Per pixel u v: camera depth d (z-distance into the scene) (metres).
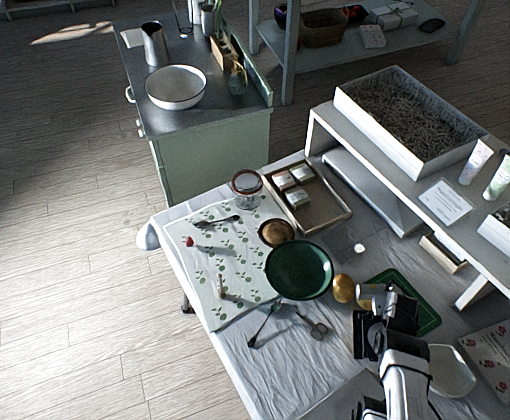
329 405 0.918
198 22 1.822
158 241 1.367
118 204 2.209
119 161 2.407
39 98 2.767
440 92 2.771
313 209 1.261
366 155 1.137
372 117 1.138
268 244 1.156
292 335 1.027
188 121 1.437
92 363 1.701
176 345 1.740
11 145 2.493
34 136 2.541
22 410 1.603
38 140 2.519
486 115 2.621
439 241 1.154
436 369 0.967
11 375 1.681
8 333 1.786
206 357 1.708
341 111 1.247
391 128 1.162
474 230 0.981
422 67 2.948
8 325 1.807
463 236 0.971
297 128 2.572
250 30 2.954
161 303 1.856
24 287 1.916
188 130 1.429
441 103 1.181
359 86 1.255
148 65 1.645
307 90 2.807
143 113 1.465
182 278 1.186
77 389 1.643
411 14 2.837
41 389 1.646
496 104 2.684
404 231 1.180
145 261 1.990
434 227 1.002
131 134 2.549
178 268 1.160
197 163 1.589
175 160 1.539
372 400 0.798
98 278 1.938
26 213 2.178
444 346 0.978
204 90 1.456
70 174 2.346
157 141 1.445
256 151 1.650
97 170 2.364
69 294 1.890
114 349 1.734
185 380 1.654
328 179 1.346
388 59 3.016
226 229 1.224
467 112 2.642
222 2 3.562
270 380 0.963
